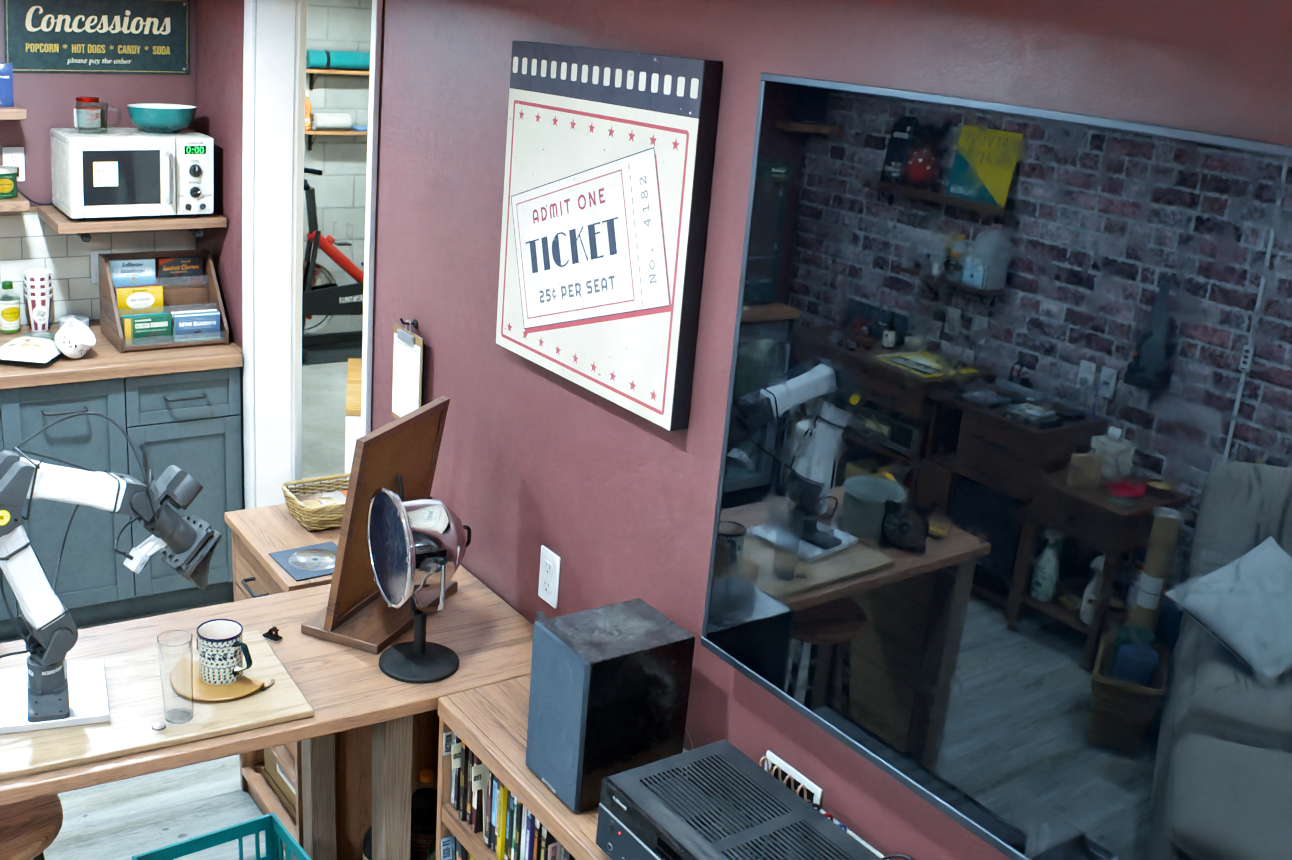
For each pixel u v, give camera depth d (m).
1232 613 1.227
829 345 1.684
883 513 1.632
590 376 2.244
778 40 1.799
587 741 1.932
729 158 1.920
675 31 1.997
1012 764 1.488
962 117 1.453
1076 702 1.401
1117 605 1.344
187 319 4.004
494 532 2.700
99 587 3.945
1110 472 1.336
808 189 1.685
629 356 2.135
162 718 2.097
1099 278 1.322
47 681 2.073
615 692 1.936
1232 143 1.172
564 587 2.476
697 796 1.852
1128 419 1.310
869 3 1.643
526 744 2.155
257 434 4.030
